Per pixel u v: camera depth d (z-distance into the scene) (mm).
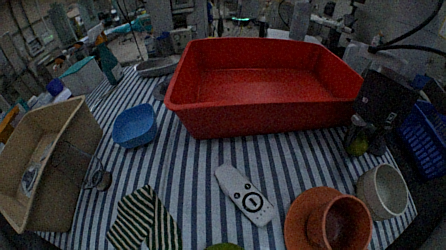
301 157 264
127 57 2643
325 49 394
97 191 193
